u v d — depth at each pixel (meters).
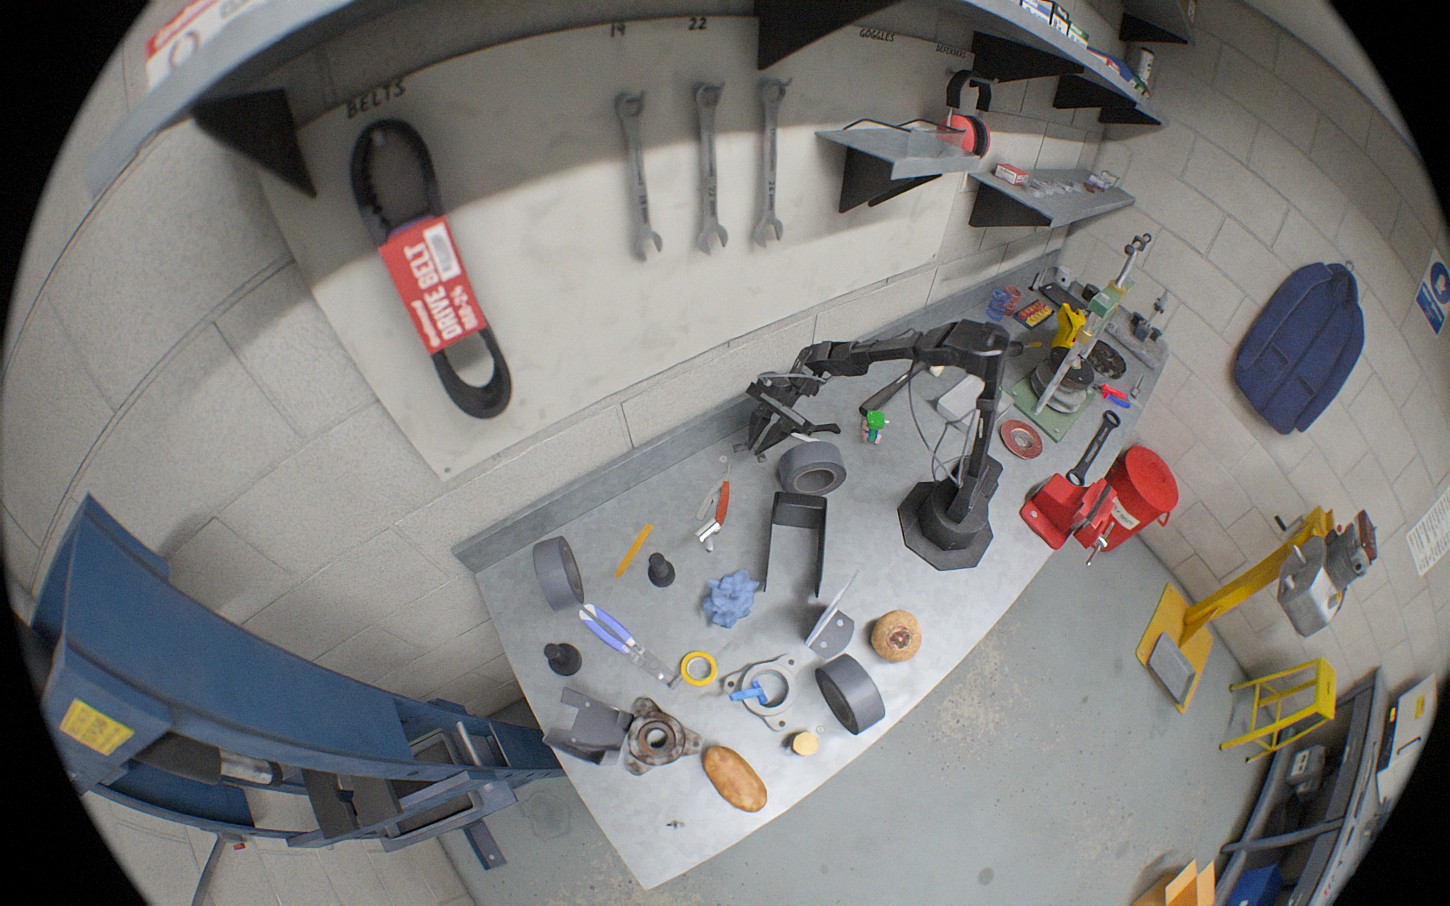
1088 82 0.696
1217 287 1.015
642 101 0.376
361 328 0.391
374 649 0.750
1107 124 1.077
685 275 0.646
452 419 0.559
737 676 0.678
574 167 0.433
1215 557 1.375
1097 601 1.613
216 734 0.159
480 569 0.795
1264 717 1.009
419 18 0.212
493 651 1.068
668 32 0.361
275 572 0.474
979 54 0.574
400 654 0.820
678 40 0.374
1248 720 1.044
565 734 0.614
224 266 0.227
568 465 0.791
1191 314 1.176
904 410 1.064
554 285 0.529
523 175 0.404
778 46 0.403
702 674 0.705
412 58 0.241
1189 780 0.985
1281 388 0.832
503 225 0.431
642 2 0.325
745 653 0.728
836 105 0.554
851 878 1.045
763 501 0.910
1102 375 1.192
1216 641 1.375
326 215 0.285
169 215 0.136
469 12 0.239
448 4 0.218
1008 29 0.493
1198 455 1.362
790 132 0.554
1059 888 0.869
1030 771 1.213
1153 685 1.326
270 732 0.223
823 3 0.319
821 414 1.051
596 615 0.744
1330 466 0.699
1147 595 1.598
